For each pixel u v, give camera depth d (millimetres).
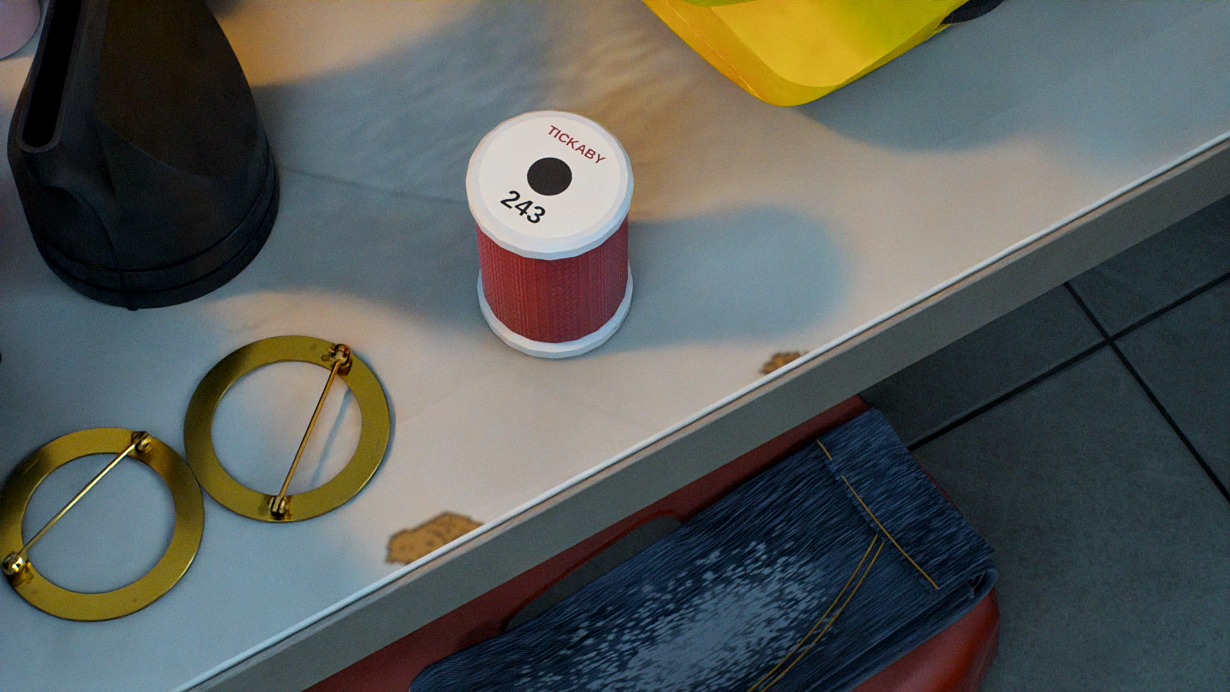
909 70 517
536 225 449
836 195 504
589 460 477
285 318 491
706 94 515
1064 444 1383
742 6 488
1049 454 1380
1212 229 1445
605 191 453
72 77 422
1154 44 520
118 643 460
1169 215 523
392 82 517
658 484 493
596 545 1032
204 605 464
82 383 485
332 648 473
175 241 474
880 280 495
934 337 508
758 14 487
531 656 966
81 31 426
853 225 500
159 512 473
